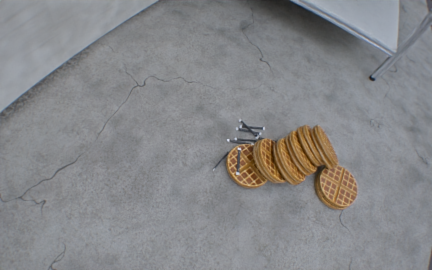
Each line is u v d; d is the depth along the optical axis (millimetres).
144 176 835
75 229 713
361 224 884
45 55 901
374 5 1345
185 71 1104
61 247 680
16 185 738
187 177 860
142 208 782
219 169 897
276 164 826
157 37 1184
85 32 1018
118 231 735
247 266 750
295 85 1185
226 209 829
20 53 795
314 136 881
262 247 786
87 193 773
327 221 868
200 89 1068
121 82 1013
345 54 1399
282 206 868
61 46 947
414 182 1028
